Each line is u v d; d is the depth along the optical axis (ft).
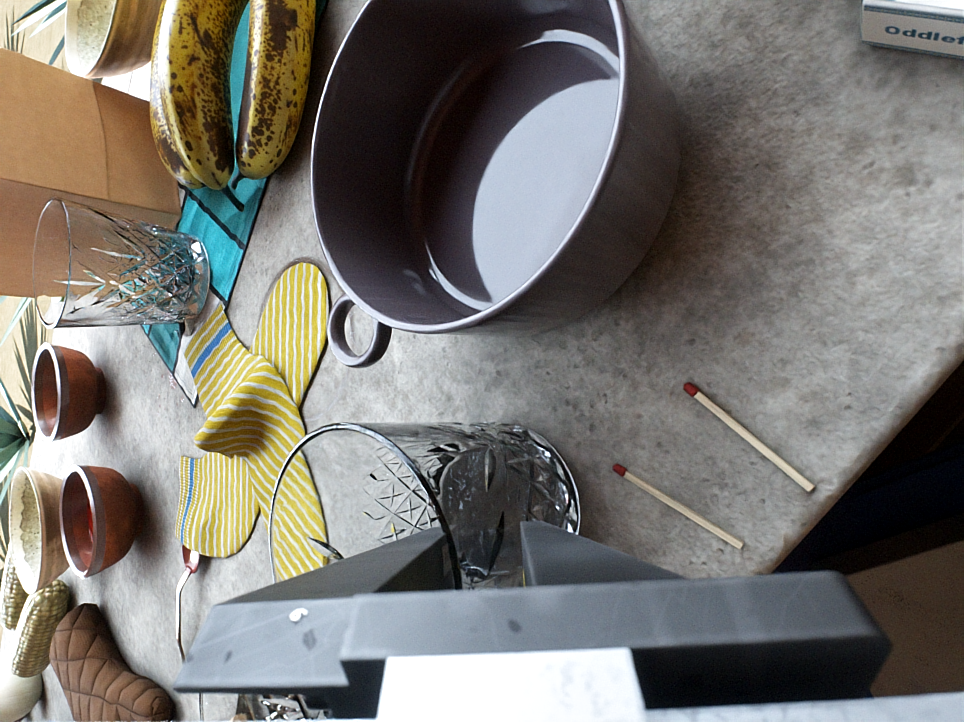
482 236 0.683
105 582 1.724
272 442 1.071
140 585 1.540
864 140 0.486
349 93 0.634
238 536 1.171
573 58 0.602
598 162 0.584
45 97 1.161
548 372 0.695
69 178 1.147
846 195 0.495
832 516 2.321
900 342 0.471
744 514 0.552
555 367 0.688
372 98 0.657
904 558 1.914
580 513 0.668
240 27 1.165
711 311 0.571
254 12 0.901
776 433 0.533
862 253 0.488
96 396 1.635
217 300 1.229
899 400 0.472
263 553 1.122
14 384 14.297
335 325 0.658
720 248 0.564
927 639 1.870
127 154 1.275
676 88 0.591
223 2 0.942
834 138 0.500
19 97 1.116
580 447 0.667
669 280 0.598
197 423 1.303
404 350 0.857
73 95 1.214
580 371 0.667
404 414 0.858
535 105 0.633
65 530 1.527
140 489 1.529
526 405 0.716
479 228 0.686
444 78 0.691
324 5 0.978
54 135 1.151
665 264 0.601
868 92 0.483
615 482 0.639
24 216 1.174
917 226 0.463
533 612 0.164
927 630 1.870
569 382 0.676
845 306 0.496
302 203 1.027
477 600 0.170
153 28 1.250
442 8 0.595
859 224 0.489
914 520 2.144
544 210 0.627
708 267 0.572
